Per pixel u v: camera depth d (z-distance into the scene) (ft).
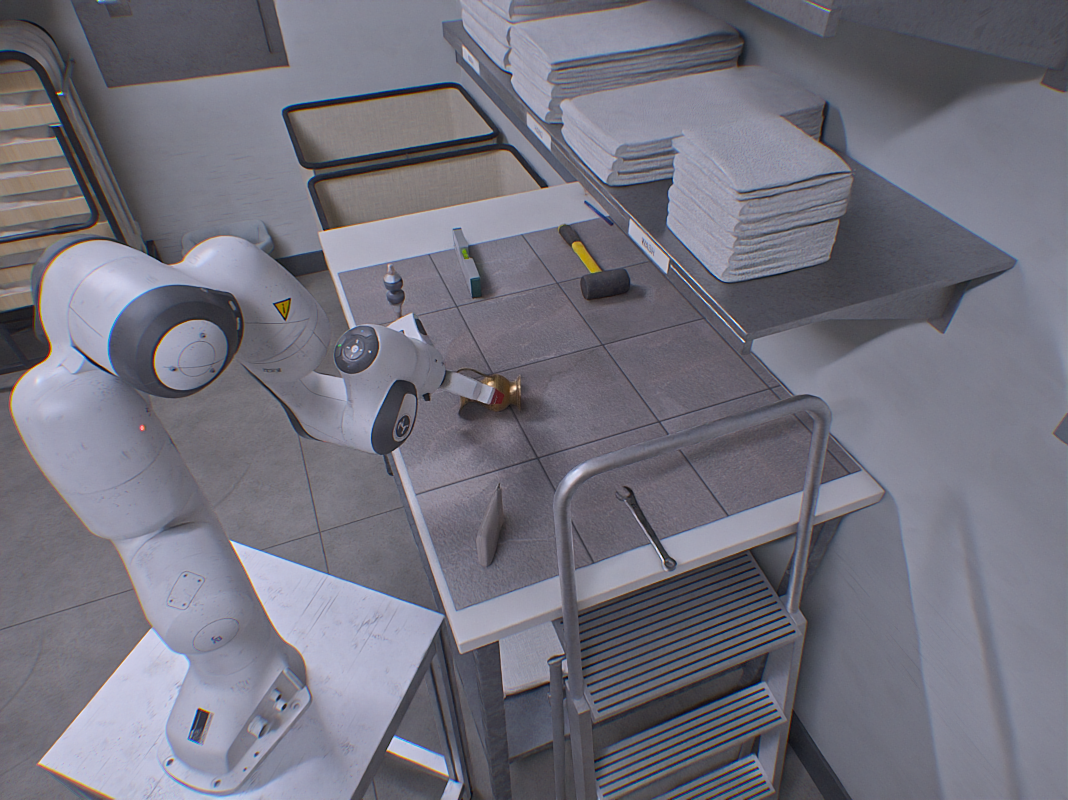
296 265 10.726
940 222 3.202
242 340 2.445
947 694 4.061
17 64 6.970
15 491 7.884
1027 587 3.369
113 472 2.226
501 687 4.048
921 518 3.884
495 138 8.542
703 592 4.193
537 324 5.082
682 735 4.410
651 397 4.532
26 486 7.934
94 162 7.839
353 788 3.228
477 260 5.682
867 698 4.783
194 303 2.047
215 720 3.168
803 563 3.918
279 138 9.504
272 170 9.738
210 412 8.750
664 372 4.702
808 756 5.657
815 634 5.168
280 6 8.547
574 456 4.176
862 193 3.400
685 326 5.053
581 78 3.852
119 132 8.783
